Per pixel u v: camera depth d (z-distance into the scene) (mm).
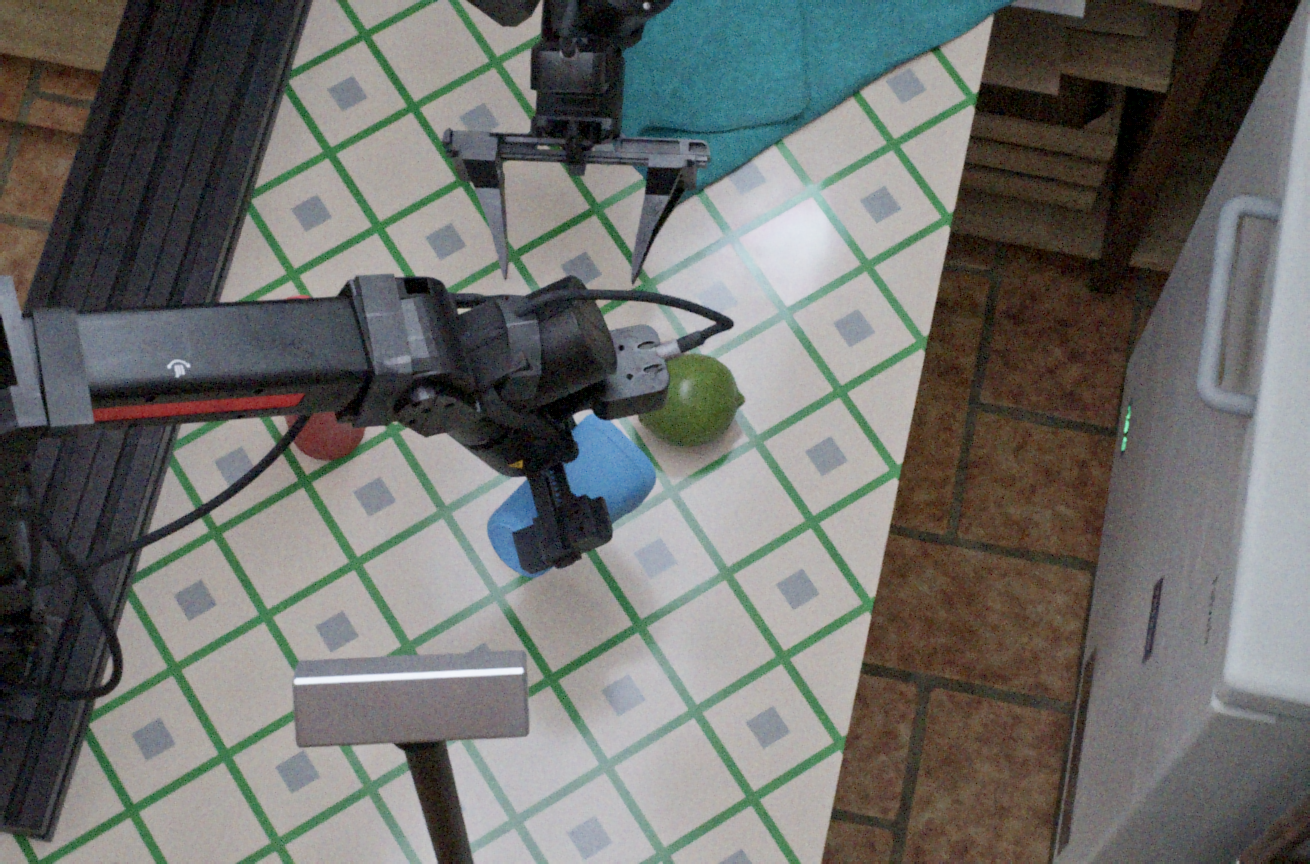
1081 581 2750
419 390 1435
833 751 1748
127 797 1730
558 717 1753
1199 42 2355
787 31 1932
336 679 1014
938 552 2759
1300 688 1819
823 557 1796
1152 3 2479
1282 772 1987
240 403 1398
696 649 1771
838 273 1871
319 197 1886
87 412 1315
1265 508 1864
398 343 1419
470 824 1727
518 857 1720
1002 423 2811
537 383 1487
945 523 2770
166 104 1865
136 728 1746
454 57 1928
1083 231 2782
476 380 1480
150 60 1877
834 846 2647
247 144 1855
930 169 1901
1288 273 1930
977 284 2868
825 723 1754
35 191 2891
